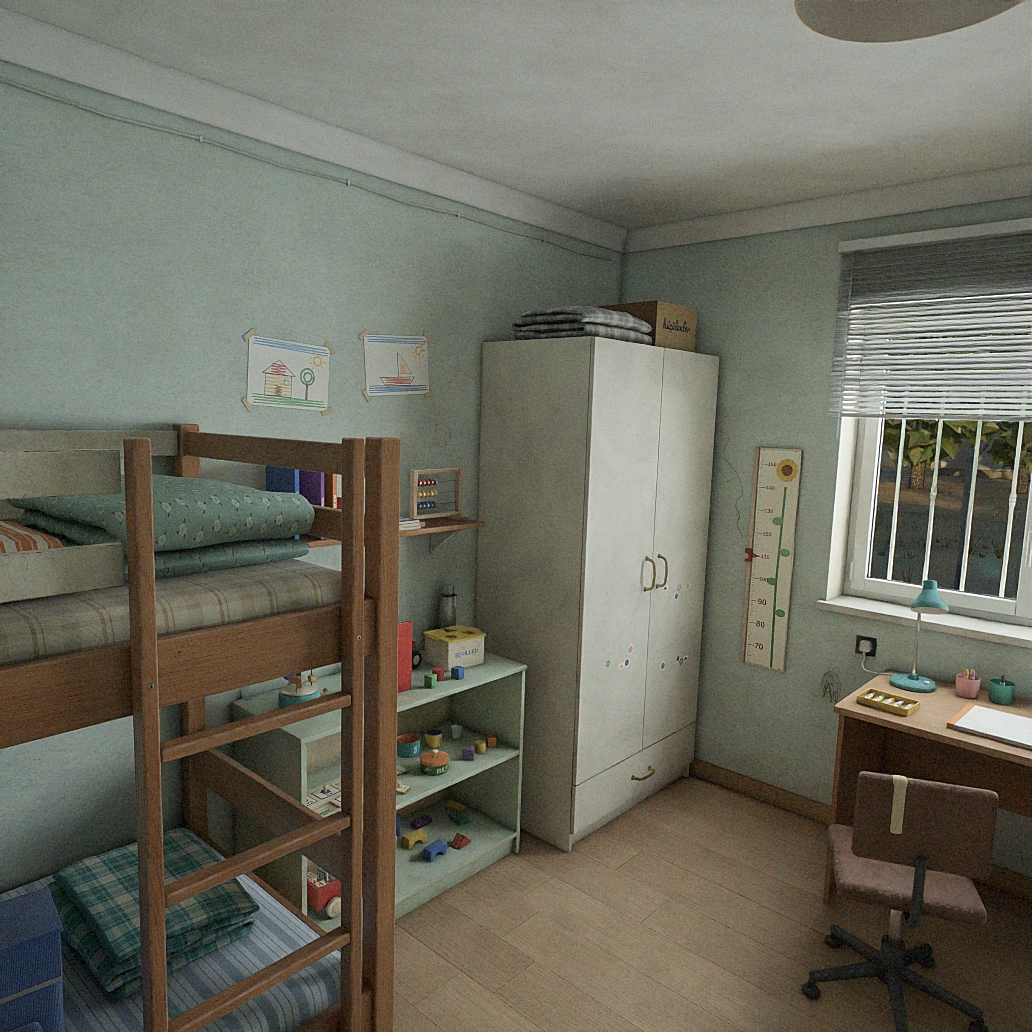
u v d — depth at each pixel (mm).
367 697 1678
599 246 3588
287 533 1679
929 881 2164
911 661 2996
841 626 3165
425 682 2629
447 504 3056
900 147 2449
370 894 1728
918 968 2421
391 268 2728
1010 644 2743
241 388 2363
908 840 2034
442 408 2980
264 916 1898
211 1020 1406
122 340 2096
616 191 3012
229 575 1556
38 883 2003
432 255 2859
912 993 2314
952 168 2632
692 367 3239
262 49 1915
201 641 1354
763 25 1725
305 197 2451
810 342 3161
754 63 1908
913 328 2880
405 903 2594
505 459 3059
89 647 1244
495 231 3084
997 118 2201
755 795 3474
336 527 1736
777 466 3279
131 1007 1601
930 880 2169
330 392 2599
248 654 1425
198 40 1879
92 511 1448
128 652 1263
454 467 3061
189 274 2209
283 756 2259
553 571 2937
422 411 2907
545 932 2531
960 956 2483
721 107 2179
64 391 2005
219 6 1717
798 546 3260
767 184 2867
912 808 2022
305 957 1551
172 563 1499
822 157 2561
